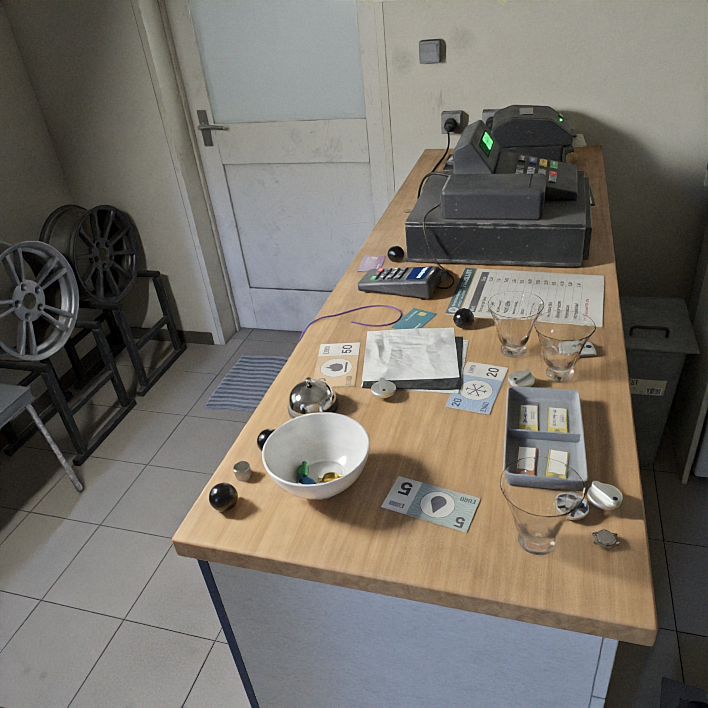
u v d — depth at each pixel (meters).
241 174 2.730
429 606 0.786
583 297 1.251
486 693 0.861
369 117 2.421
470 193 1.341
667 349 1.815
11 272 2.183
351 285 1.403
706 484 2.037
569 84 2.022
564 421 0.941
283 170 2.663
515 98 2.090
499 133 1.841
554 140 1.819
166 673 1.681
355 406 1.033
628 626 0.671
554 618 0.699
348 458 0.902
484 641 0.795
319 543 0.803
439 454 0.918
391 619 0.826
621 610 0.683
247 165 2.698
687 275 2.255
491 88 2.094
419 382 1.067
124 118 2.547
